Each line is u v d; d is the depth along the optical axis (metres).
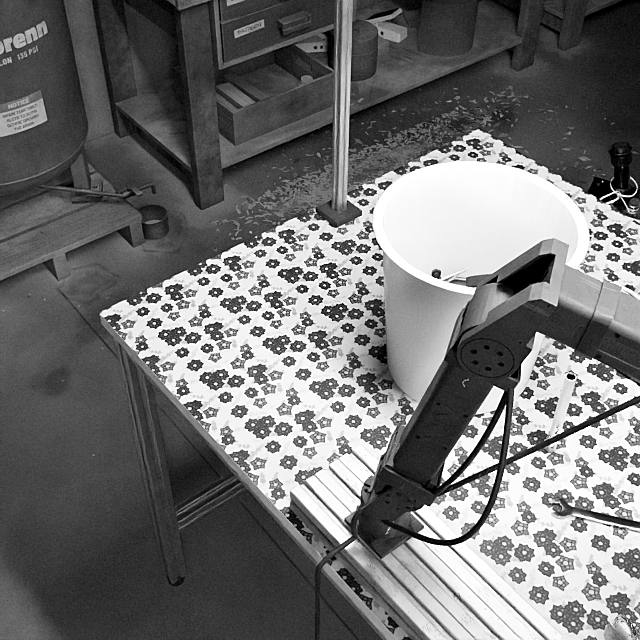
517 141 3.242
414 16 3.595
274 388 1.346
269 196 3.005
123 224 2.739
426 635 1.030
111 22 2.968
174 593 1.985
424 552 1.105
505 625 1.038
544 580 1.124
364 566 1.091
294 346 1.408
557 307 0.788
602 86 3.514
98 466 2.226
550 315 0.796
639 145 3.226
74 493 2.170
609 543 1.161
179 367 1.376
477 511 1.195
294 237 1.596
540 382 1.356
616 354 0.804
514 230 1.335
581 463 1.251
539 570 1.134
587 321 0.788
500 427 1.295
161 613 1.952
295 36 2.756
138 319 1.449
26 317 2.596
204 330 1.432
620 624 1.083
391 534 1.095
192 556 2.050
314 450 1.265
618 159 2.287
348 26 1.391
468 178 1.308
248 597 1.979
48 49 2.354
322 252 1.568
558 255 0.810
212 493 1.918
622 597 1.108
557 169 3.117
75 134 2.570
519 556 1.148
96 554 2.053
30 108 2.385
